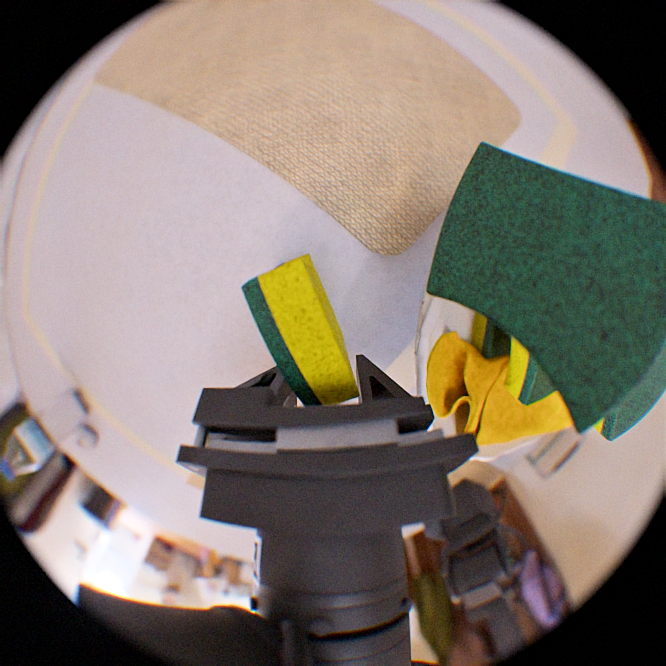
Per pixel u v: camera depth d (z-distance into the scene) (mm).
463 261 70
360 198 144
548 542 442
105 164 112
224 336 183
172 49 62
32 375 205
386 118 119
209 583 1873
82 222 131
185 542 2654
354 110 117
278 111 115
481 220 61
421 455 58
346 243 160
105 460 277
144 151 117
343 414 72
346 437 68
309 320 86
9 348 173
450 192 141
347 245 160
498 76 85
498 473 273
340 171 137
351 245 160
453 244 74
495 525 168
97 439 238
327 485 58
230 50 80
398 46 84
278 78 102
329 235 157
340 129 124
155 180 130
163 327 178
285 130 123
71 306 163
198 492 280
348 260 164
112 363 192
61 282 150
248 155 132
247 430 79
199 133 119
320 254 162
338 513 51
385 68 97
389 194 143
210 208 145
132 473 280
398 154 131
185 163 128
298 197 147
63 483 557
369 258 164
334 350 91
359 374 115
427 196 143
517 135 114
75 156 94
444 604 544
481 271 64
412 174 137
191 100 101
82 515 1175
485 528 177
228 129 118
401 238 155
